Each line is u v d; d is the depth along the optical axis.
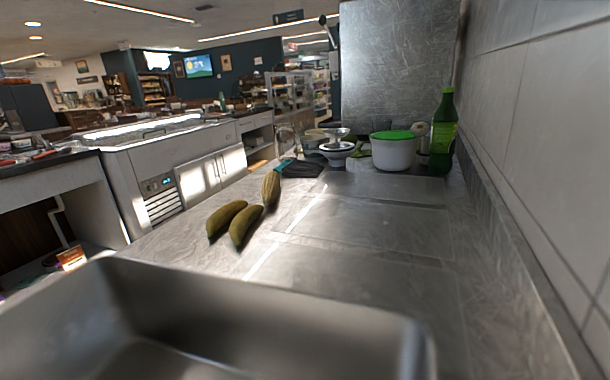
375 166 0.830
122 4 4.845
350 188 0.707
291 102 7.223
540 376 0.232
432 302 0.339
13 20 5.189
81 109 10.456
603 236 0.198
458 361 0.268
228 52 7.072
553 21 0.309
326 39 11.370
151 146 1.825
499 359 0.267
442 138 0.689
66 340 0.260
